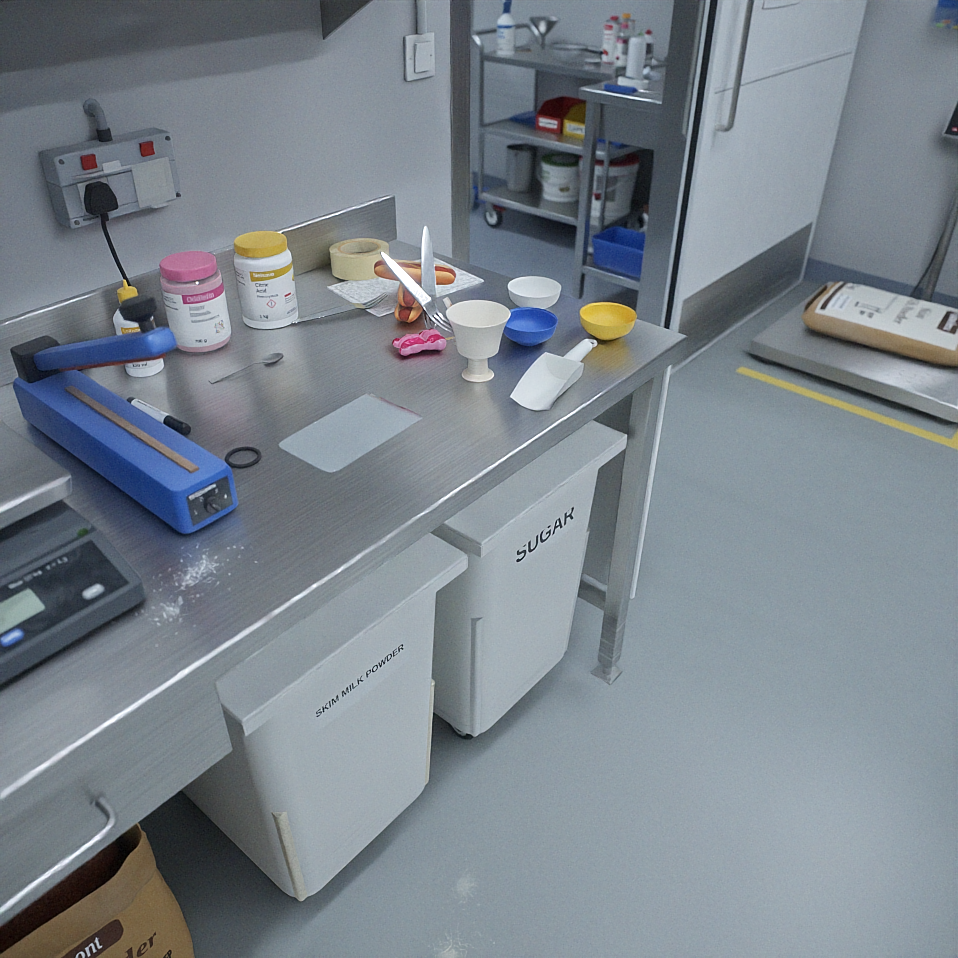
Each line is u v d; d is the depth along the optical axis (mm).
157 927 1293
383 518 1077
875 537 2451
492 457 1192
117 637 904
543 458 1537
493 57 4044
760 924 1534
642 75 3285
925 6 3235
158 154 1360
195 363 1411
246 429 1245
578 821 1703
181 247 1514
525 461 1236
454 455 1195
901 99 3435
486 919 1539
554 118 4186
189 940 1401
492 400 1321
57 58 1232
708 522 2501
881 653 2081
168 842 1653
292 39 1520
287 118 1578
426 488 1131
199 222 1522
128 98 1336
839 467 2742
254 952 1484
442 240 2045
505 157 4877
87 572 914
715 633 2133
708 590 2262
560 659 1908
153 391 1334
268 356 1423
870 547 2414
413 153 1860
